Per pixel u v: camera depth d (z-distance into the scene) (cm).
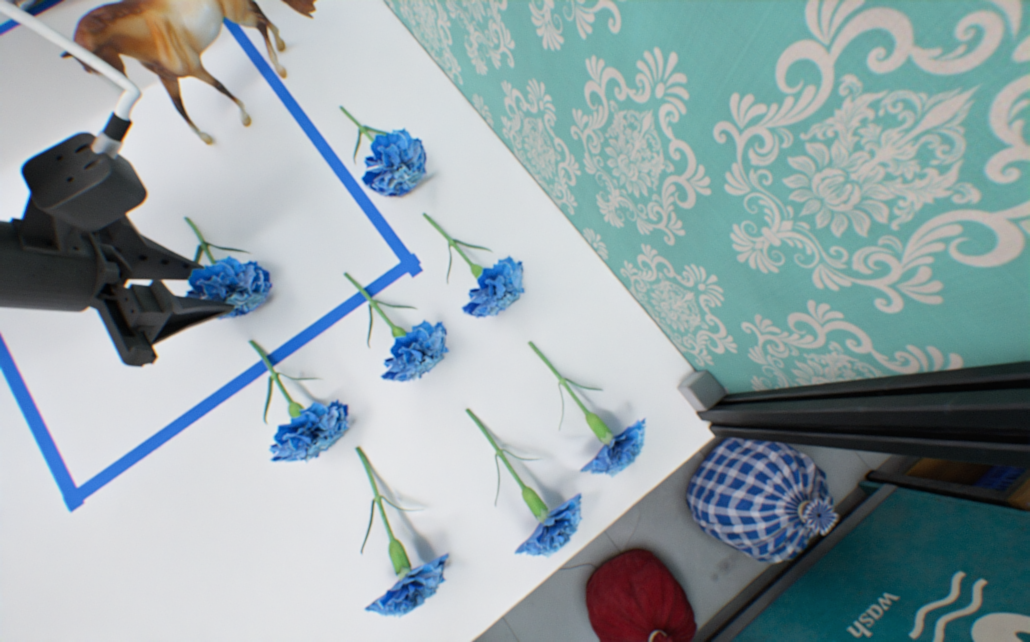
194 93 46.9
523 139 40.5
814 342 24.1
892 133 14.4
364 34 48.4
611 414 39.6
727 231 24.4
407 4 43.8
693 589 119.9
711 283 29.0
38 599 36.7
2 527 37.9
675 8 18.3
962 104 12.4
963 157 13.2
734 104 18.8
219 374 40.6
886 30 12.8
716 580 120.4
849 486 125.3
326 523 37.8
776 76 16.5
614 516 37.8
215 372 40.6
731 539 103.5
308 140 45.6
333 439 36.0
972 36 11.4
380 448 39.1
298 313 41.7
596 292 42.0
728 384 36.4
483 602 36.4
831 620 92.0
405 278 42.4
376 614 36.3
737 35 16.8
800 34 14.9
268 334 41.3
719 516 104.2
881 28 12.9
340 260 42.8
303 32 48.5
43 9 49.3
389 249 43.1
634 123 25.3
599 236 39.7
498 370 40.5
